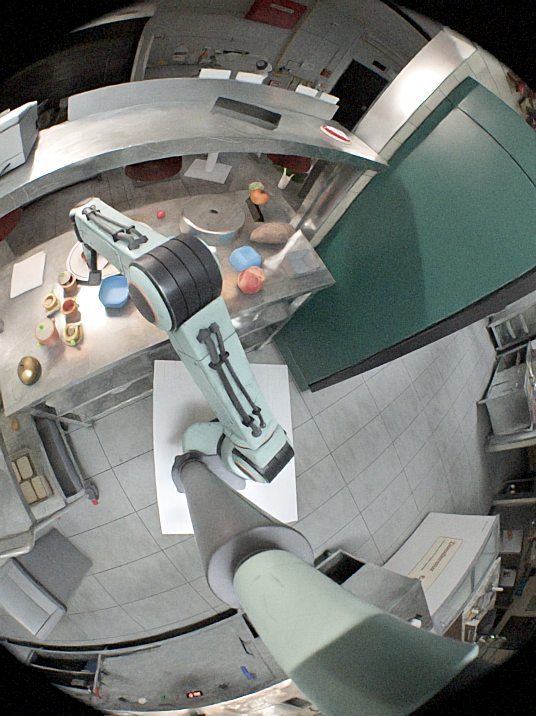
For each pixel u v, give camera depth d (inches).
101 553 40.99
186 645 30.15
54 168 7.59
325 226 38.96
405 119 15.99
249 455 12.70
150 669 19.29
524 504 70.36
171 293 6.53
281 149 15.57
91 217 7.93
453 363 105.35
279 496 25.79
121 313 26.94
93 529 42.67
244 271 30.76
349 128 123.29
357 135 22.74
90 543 40.87
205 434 18.46
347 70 111.97
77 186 65.45
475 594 33.82
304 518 61.27
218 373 8.67
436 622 27.08
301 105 18.53
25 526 16.22
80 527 41.41
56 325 23.52
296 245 39.10
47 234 57.12
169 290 6.48
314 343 57.50
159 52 32.14
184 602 43.06
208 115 13.20
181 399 25.53
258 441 11.61
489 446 97.42
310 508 62.67
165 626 37.62
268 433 11.82
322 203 34.75
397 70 55.90
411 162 21.56
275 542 3.72
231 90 14.15
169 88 11.29
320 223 37.26
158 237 7.59
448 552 48.02
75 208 8.67
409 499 74.27
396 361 88.78
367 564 43.74
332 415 72.99
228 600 3.08
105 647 24.63
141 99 11.16
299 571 2.59
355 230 35.64
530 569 49.31
